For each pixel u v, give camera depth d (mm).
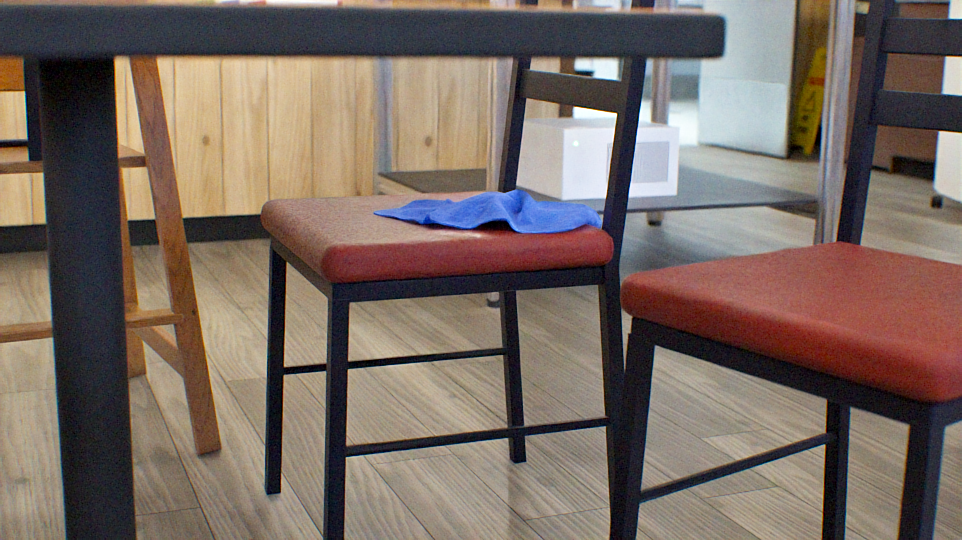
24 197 3663
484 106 4178
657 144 3470
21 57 628
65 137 1177
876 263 1384
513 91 1884
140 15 644
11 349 2642
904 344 1039
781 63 6518
